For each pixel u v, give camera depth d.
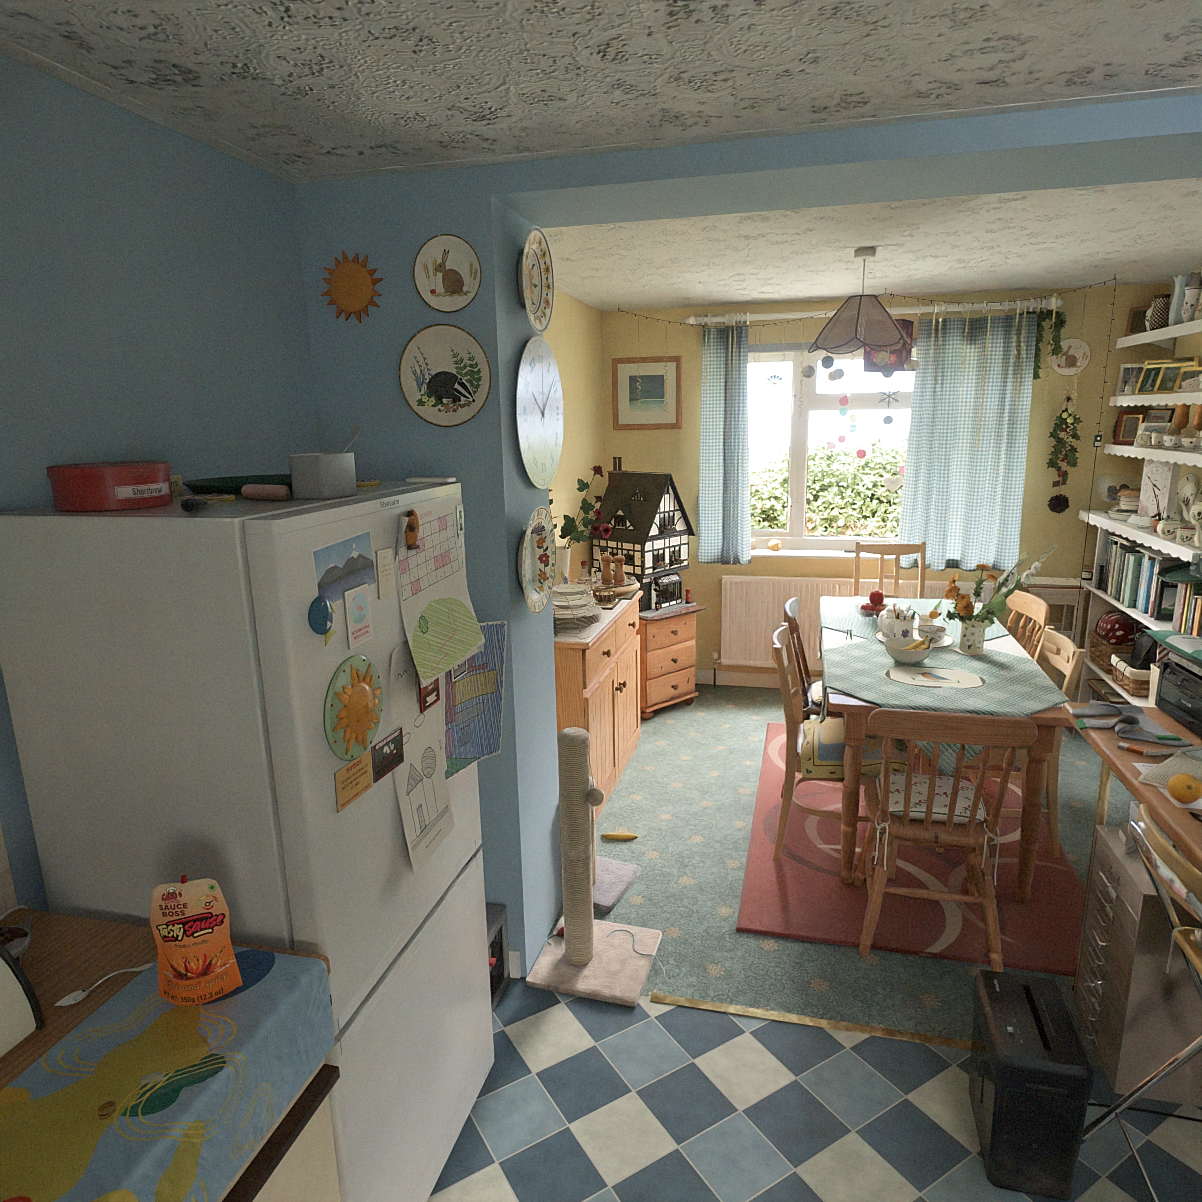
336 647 1.392
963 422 4.685
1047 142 1.787
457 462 2.286
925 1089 2.165
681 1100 2.145
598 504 5.156
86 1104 1.055
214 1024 1.190
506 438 2.273
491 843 2.545
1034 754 2.817
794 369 5.034
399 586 1.602
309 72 1.519
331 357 2.306
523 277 2.227
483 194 2.103
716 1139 2.028
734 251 3.280
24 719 1.431
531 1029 2.404
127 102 1.635
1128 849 2.191
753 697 5.170
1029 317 4.395
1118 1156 1.960
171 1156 1.004
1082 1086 1.765
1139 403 4.114
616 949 2.719
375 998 1.569
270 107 1.684
